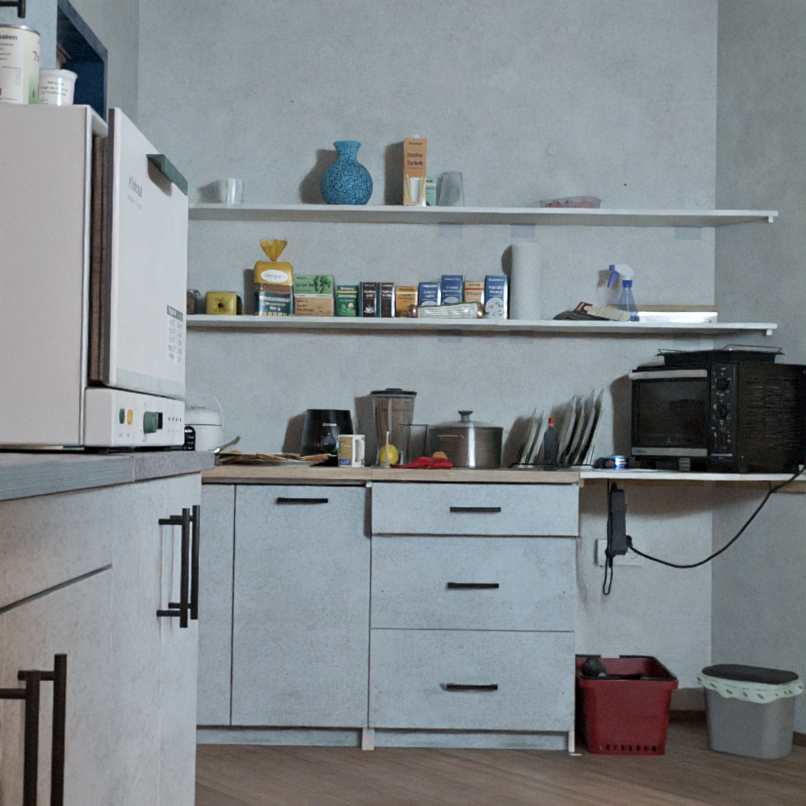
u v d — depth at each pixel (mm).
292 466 4268
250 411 4756
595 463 4742
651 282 4756
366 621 4200
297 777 3853
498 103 4776
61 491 1480
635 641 4725
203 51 4790
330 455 4325
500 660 4193
